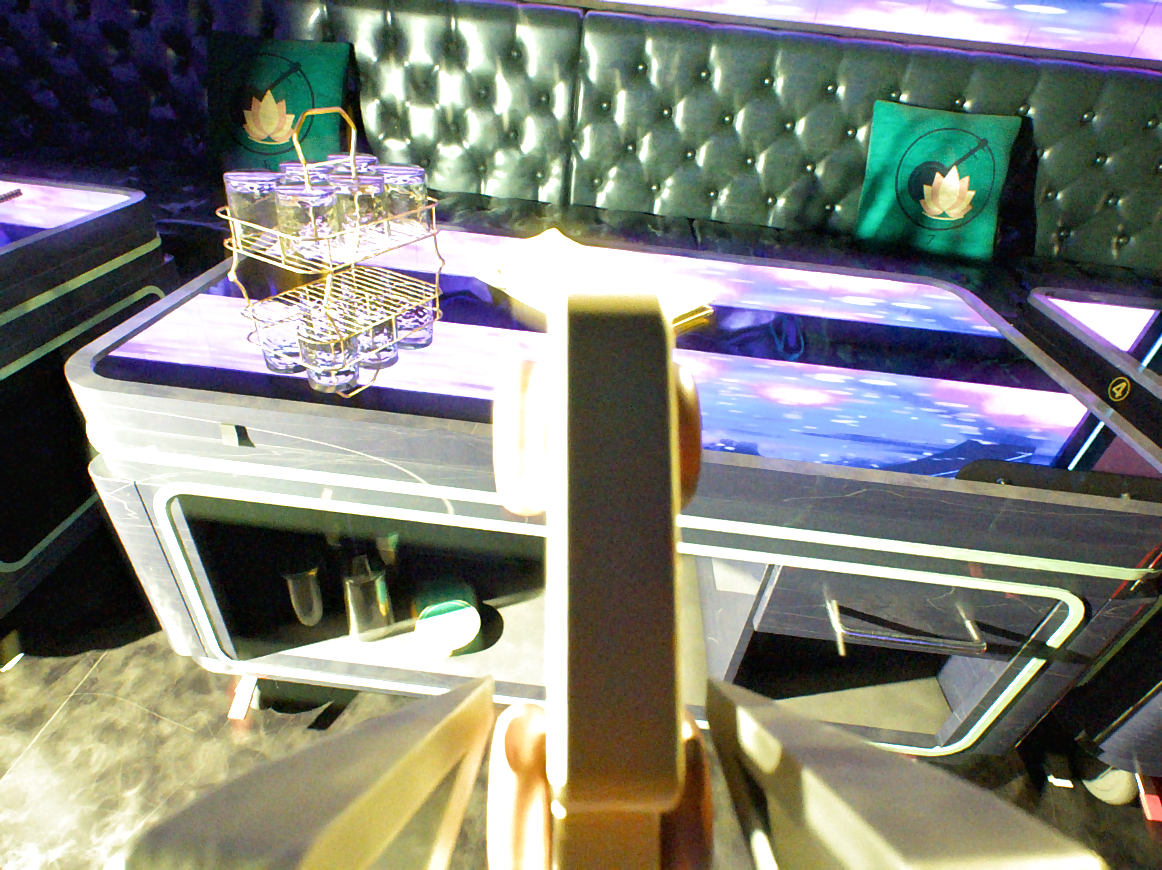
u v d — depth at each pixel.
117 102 2.008
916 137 1.786
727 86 1.862
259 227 0.784
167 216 1.589
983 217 1.817
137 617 1.107
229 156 1.860
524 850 0.122
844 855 0.074
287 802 0.074
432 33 1.849
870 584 0.688
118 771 0.895
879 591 0.694
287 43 1.827
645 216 1.985
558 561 0.089
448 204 1.890
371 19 1.843
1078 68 1.794
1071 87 1.801
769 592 0.712
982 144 1.781
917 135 1.786
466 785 0.118
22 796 0.858
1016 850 0.063
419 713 0.108
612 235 1.788
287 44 1.825
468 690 0.123
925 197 1.802
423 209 0.914
